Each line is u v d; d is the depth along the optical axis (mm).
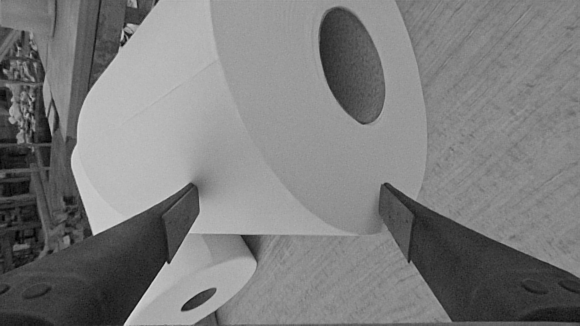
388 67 187
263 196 122
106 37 413
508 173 190
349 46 186
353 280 276
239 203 137
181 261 281
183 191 132
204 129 116
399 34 207
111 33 413
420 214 109
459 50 203
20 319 59
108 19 399
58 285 67
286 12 126
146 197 189
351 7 166
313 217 121
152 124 140
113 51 431
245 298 395
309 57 132
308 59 131
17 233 7032
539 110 177
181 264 279
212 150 119
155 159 152
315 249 305
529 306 63
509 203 191
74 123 472
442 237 93
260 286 371
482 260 78
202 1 102
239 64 104
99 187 231
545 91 175
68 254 79
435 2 211
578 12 163
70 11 398
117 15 402
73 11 388
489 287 71
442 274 89
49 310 61
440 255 91
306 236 312
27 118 7017
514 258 78
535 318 62
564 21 167
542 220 180
